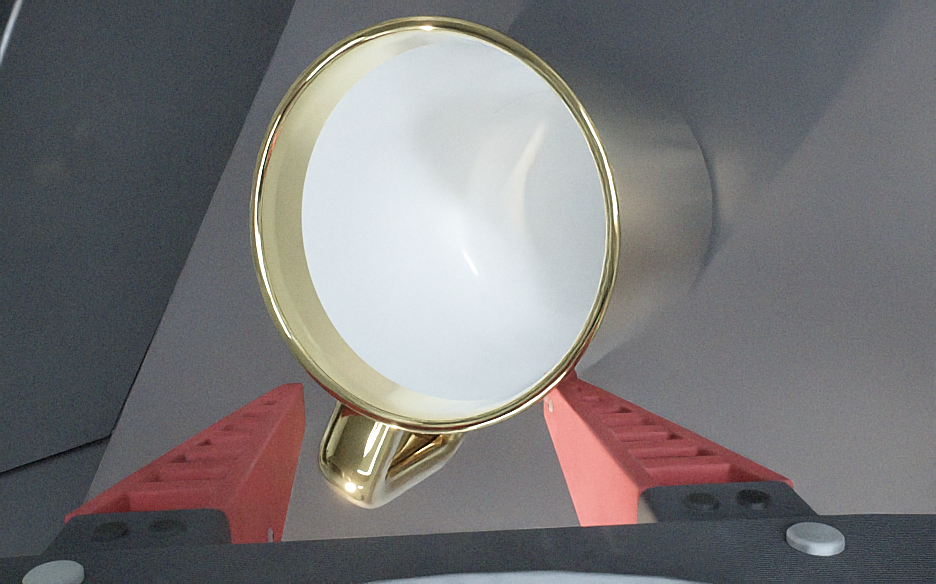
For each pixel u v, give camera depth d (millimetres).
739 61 250
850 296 242
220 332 328
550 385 181
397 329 238
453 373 229
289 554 101
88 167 537
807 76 243
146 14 510
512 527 287
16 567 100
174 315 336
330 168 228
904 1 233
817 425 248
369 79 215
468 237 279
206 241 327
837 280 243
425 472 243
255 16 583
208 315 329
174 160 595
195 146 604
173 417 339
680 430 156
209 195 645
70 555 102
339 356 212
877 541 101
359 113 226
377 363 219
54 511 701
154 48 528
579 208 264
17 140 485
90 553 103
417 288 260
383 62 209
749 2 248
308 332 210
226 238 324
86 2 473
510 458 285
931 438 237
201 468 144
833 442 247
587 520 164
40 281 555
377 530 307
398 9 290
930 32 231
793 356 249
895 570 95
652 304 215
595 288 264
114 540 115
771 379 252
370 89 220
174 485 135
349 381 205
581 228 264
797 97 244
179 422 338
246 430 166
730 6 250
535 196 269
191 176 618
